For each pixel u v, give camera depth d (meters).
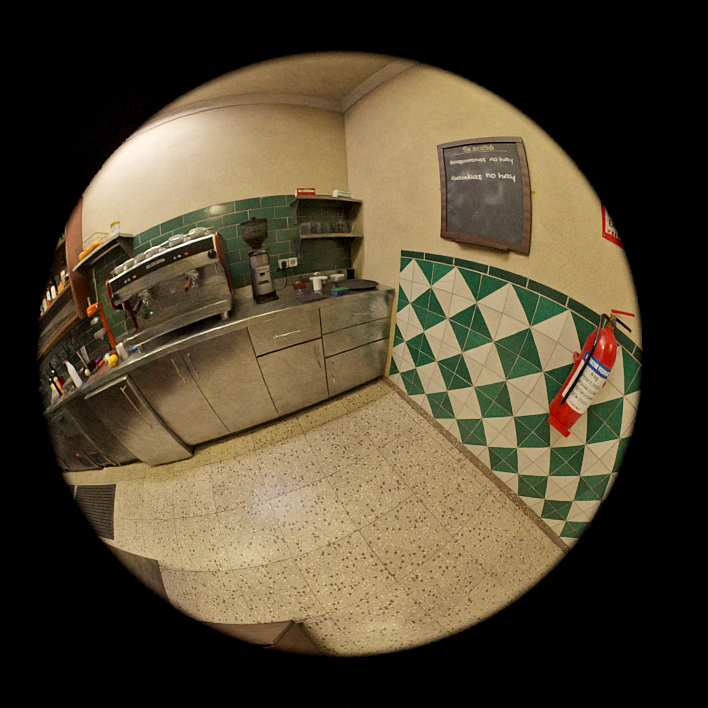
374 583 0.396
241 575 0.371
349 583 0.408
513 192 0.300
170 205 0.611
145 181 0.351
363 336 1.293
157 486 0.676
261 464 1.037
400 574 0.421
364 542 0.618
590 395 0.186
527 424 0.547
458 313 0.832
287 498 0.849
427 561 0.454
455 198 0.551
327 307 1.045
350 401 1.531
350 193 1.082
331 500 0.848
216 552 0.452
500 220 0.427
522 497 0.500
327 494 0.881
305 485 0.930
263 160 0.764
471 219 0.544
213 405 0.953
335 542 0.626
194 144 0.397
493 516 0.544
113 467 0.573
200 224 0.827
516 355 0.582
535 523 0.330
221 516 0.670
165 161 0.353
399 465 1.013
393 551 0.550
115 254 0.489
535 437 0.496
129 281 0.443
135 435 0.633
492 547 0.372
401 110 0.373
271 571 0.439
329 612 0.243
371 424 1.318
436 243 0.788
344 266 1.568
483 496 0.685
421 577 0.376
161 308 0.715
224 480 0.892
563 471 0.290
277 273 1.321
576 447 0.255
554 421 0.322
